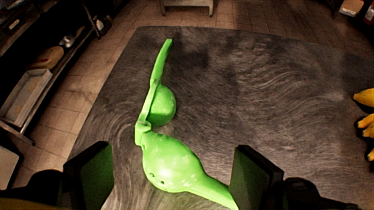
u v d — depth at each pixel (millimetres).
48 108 1572
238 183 83
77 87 1635
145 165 150
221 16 1888
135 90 259
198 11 2020
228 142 194
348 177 137
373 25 1205
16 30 981
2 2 939
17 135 1181
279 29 1627
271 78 229
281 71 233
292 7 1874
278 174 55
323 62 228
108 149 94
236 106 216
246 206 70
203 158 190
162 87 187
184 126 215
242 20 1792
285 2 1964
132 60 298
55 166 1226
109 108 251
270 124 195
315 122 182
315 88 206
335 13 1539
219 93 231
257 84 228
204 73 254
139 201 178
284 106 203
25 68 1624
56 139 1357
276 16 1775
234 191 87
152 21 2044
